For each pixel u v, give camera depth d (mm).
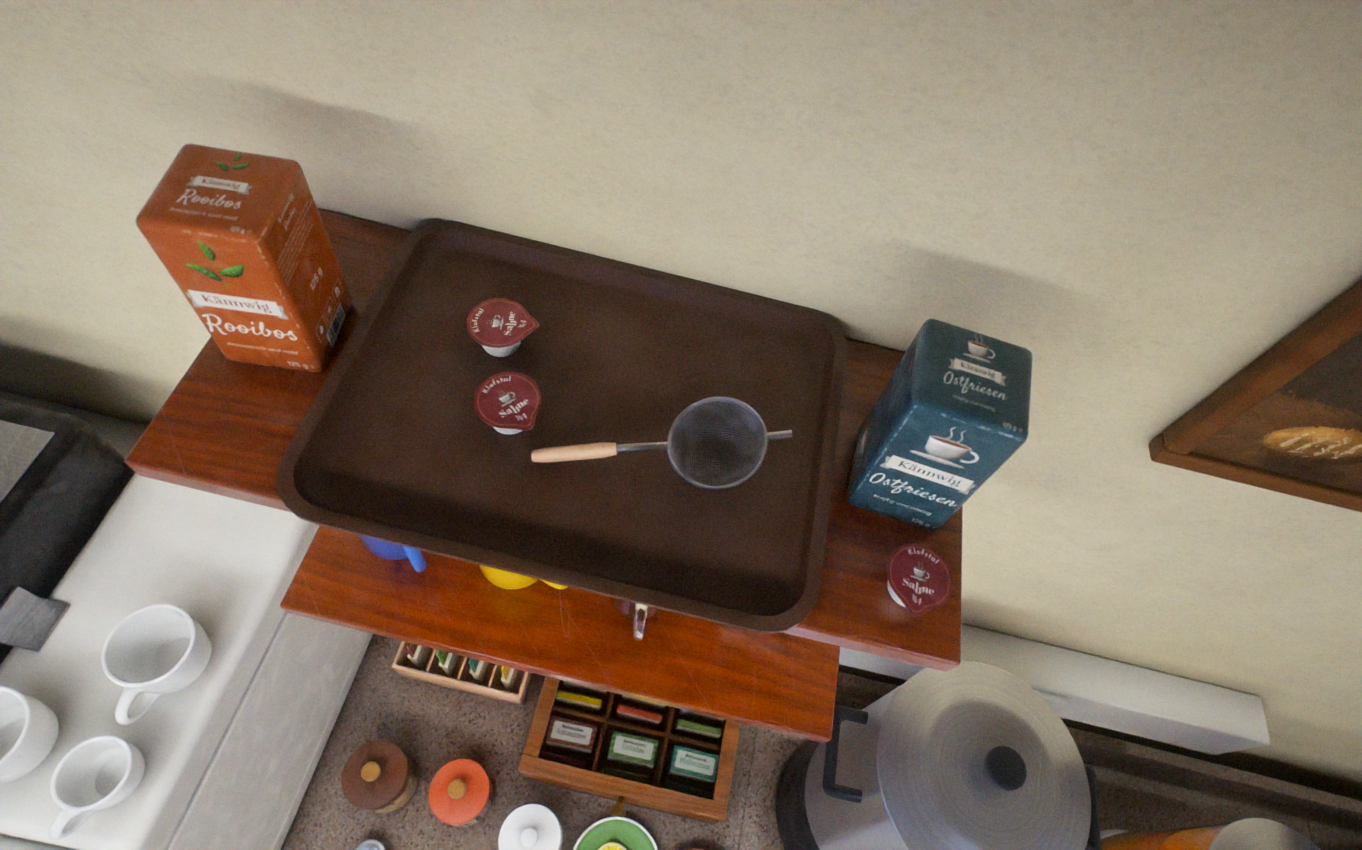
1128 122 427
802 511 527
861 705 1264
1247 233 470
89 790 722
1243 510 714
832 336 593
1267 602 851
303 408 526
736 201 530
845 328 616
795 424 567
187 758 765
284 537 880
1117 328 557
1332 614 844
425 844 1084
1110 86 412
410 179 575
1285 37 377
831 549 524
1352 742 1155
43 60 551
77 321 862
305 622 954
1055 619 1004
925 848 734
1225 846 820
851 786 847
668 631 782
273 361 530
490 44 467
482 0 444
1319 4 363
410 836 1086
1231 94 404
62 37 531
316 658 1013
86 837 715
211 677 796
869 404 591
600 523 506
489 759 1150
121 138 601
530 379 528
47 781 733
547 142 521
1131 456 680
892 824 746
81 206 685
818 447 547
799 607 477
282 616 891
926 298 570
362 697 1171
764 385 581
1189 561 811
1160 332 551
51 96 579
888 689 1223
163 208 430
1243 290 506
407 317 570
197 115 565
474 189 571
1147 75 404
